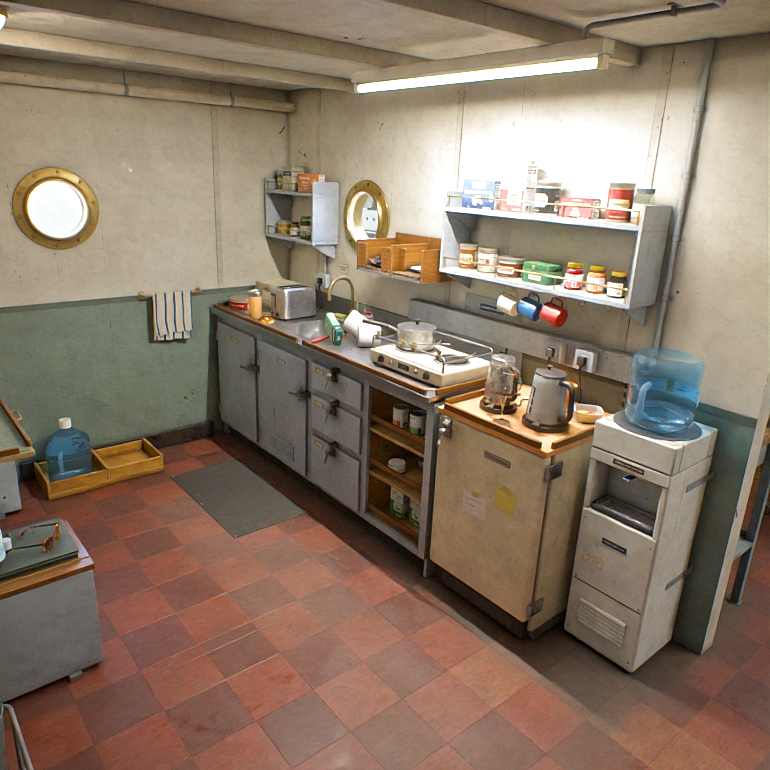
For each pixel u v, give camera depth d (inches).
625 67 93.37
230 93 148.82
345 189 149.58
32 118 127.70
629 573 91.74
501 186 108.59
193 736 82.23
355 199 147.21
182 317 156.07
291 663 94.98
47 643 86.77
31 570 85.47
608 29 80.74
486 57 86.79
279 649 97.64
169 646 97.30
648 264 91.57
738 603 112.55
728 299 87.79
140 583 111.49
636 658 93.98
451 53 101.45
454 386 107.28
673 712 89.11
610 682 93.94
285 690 90.04
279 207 166.93
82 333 144.84
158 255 151.09
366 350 129.66
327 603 108.39
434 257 119.62
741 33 79.87
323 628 102.47
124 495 140.42
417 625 104.04
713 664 98.32
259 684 90.89
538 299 105.79
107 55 105.25
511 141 111.10
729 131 84.11
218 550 121.93
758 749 83.82
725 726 87.16
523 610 97.88
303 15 80.16
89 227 139.46
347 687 91.02
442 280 122.60
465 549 105.64
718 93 84.36
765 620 108.77
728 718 88.48
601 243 101.14
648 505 92.56
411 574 117.15
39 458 146.18
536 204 103.00
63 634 87.90
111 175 139.84
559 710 88.63
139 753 79.56
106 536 124.92
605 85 96.19
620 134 95.69
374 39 93.08
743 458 89.86
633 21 71.77
